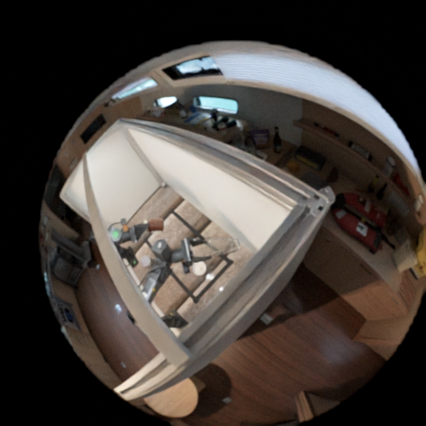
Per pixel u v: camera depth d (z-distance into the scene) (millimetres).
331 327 1449
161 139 478
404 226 798
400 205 743
